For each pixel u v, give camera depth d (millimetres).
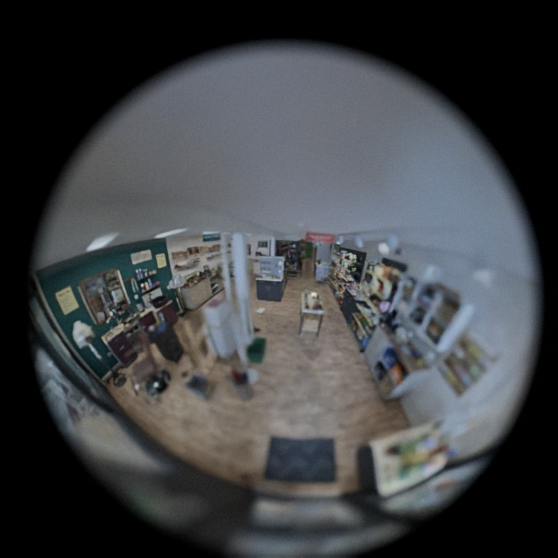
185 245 3432
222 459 843
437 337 971
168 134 99
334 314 4074
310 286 6362
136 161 121
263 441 1136
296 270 7462
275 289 4408
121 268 1532
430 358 1119
